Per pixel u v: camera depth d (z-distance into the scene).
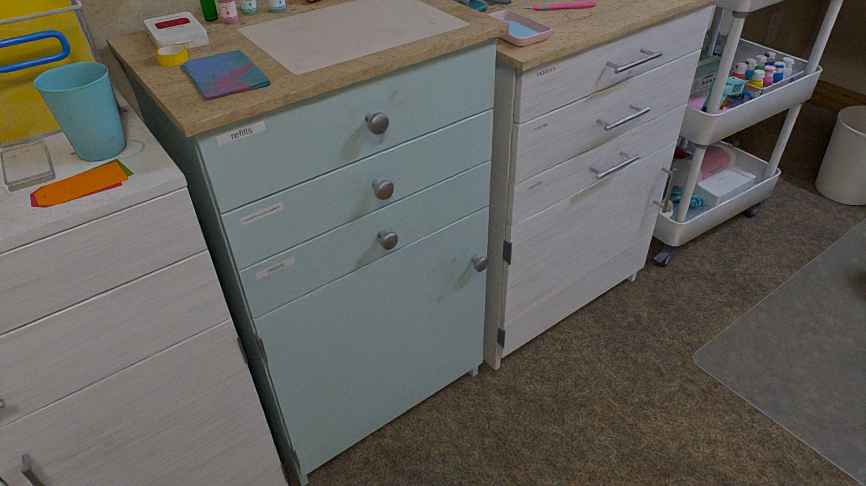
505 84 1.021
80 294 0.716
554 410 1.385
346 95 0.816
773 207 1.956
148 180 0.713
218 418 0.963
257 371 1.102
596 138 1.201
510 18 1.079
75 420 0.801
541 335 1.560
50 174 0.728
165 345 0.828
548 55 0.974
